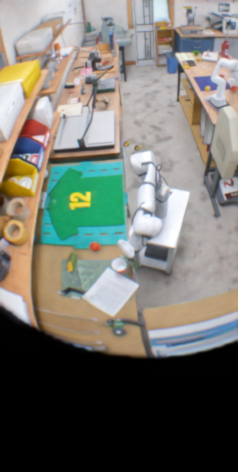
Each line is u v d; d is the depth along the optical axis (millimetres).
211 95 2607
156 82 4677
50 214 1414
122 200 1523
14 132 843
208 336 558
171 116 3769
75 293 975
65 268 1111
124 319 828
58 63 2130
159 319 855
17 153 1170
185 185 2689
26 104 1007
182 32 4643
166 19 4904
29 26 1760
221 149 1960
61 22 2028
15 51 1511
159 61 5153
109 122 2137
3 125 775
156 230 766
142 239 790
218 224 2235
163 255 1778
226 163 1862
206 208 2413
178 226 1454
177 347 624
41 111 1270
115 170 1747
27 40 1470
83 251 1224
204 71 3098
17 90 936
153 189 905
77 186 1618
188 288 1682
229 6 4725
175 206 1585
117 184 1635
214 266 1847
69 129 2072
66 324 757
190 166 2922
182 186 2679
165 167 2928
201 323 761
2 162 709
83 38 4487
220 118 1931
